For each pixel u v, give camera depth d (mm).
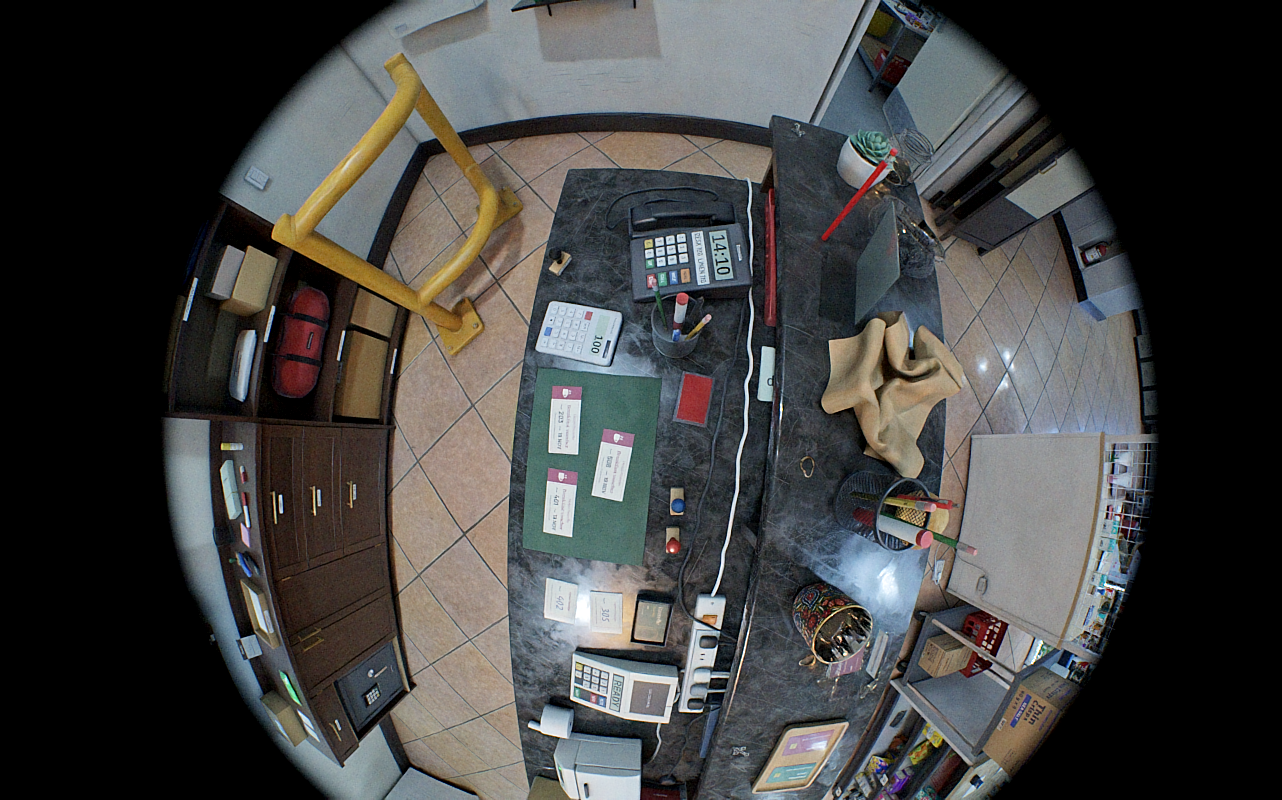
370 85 755
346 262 674
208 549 457
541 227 1487
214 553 486
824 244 398
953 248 1486
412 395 1459
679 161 1502
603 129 1493
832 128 1517
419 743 1370
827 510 385
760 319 596
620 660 562
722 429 589
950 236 1489
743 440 582
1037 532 864
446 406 1456
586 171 610
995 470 1216
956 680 1167
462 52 794
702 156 1502
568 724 513
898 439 350
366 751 999
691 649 551
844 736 369
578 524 581
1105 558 494
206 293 359
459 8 484
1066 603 579
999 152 786
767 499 391
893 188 403
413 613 1416
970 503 1375
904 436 357
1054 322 1472
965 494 1433
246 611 565
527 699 568
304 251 514
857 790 1153
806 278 396
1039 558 814
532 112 1328
